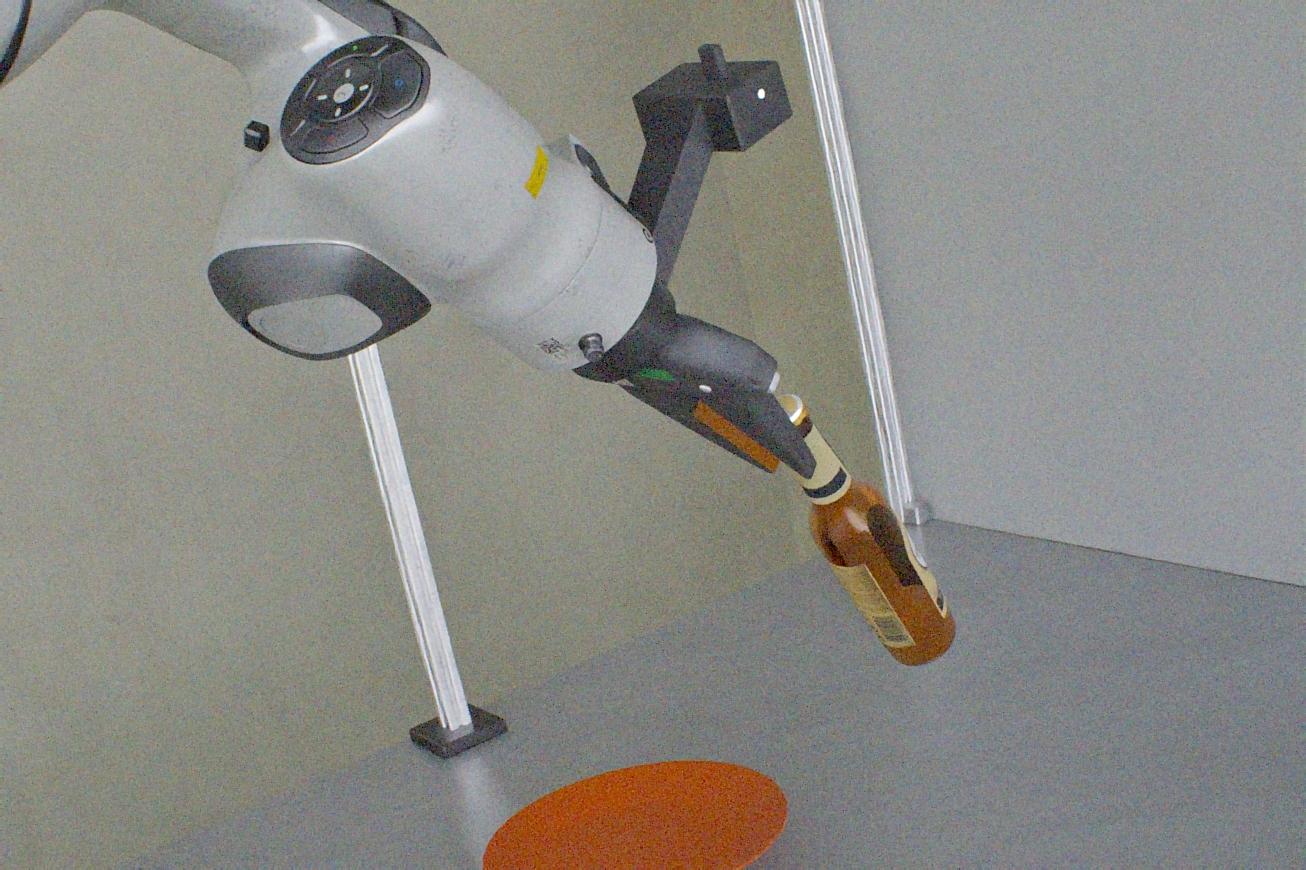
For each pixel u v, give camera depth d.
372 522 2.127
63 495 1.916
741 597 1.665
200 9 0.829
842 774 1.277
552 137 2.204
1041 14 1.446
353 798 1.400
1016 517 1.665
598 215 0.835
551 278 0.823
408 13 2.080
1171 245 1.415
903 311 1.703
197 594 2.015
